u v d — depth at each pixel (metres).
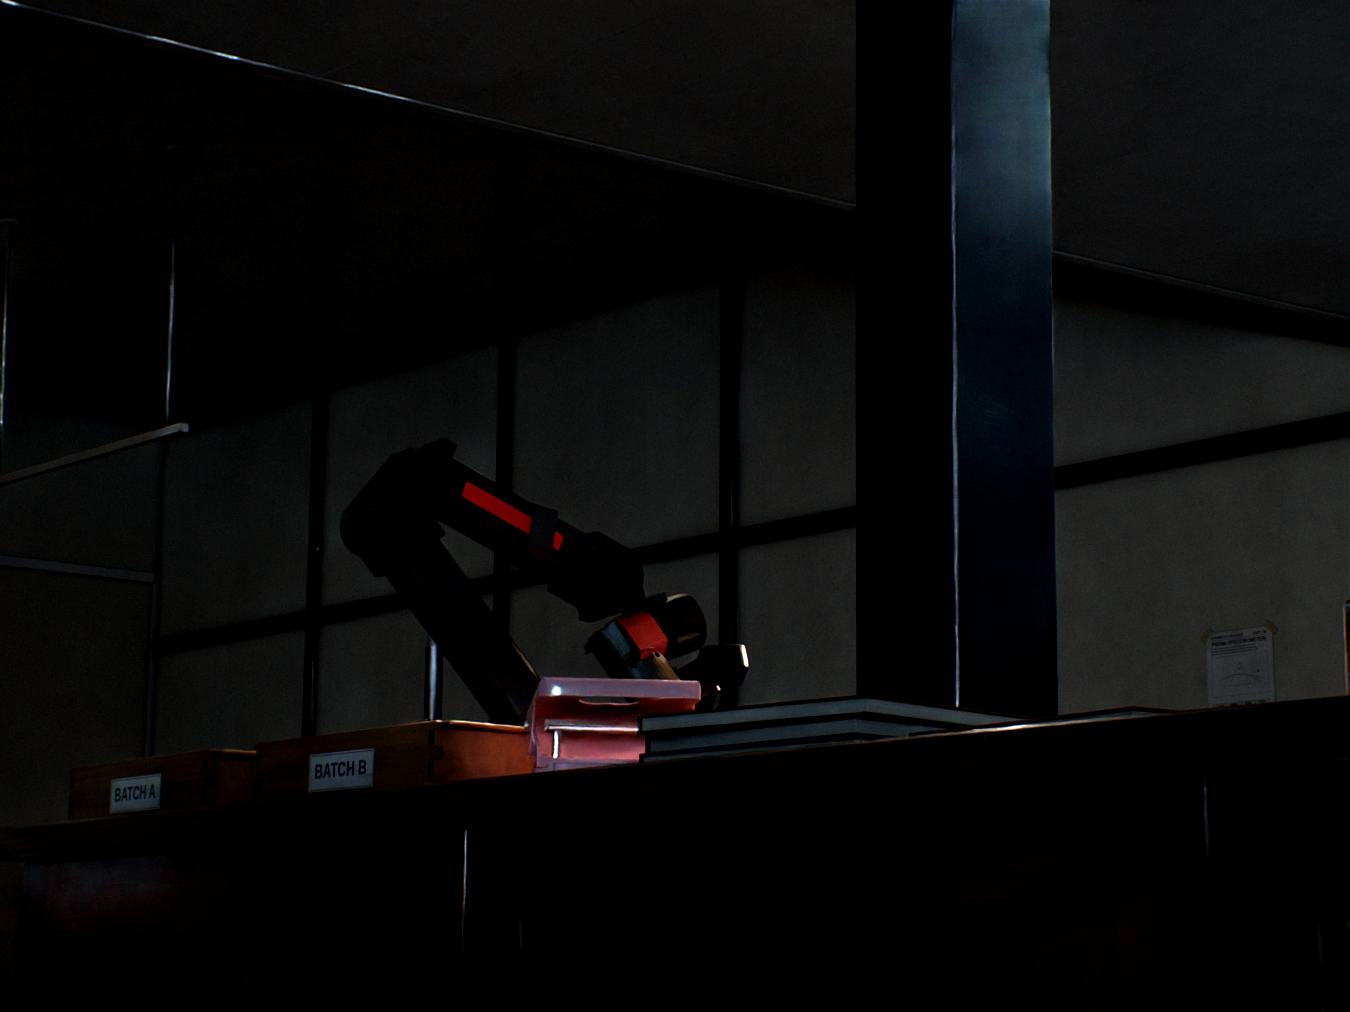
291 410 10.895
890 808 1.701
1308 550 7.039
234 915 2.269
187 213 8.643
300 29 6.420
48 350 10.460
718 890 1.814
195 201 8.514
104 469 11.449
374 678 10.222
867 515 3.898
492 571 9.733
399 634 10.131
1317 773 1.463
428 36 6.341
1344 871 1.443
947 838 1.661
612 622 2.794
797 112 6.385
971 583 3.767
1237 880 1.494
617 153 6.744
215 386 11.023
